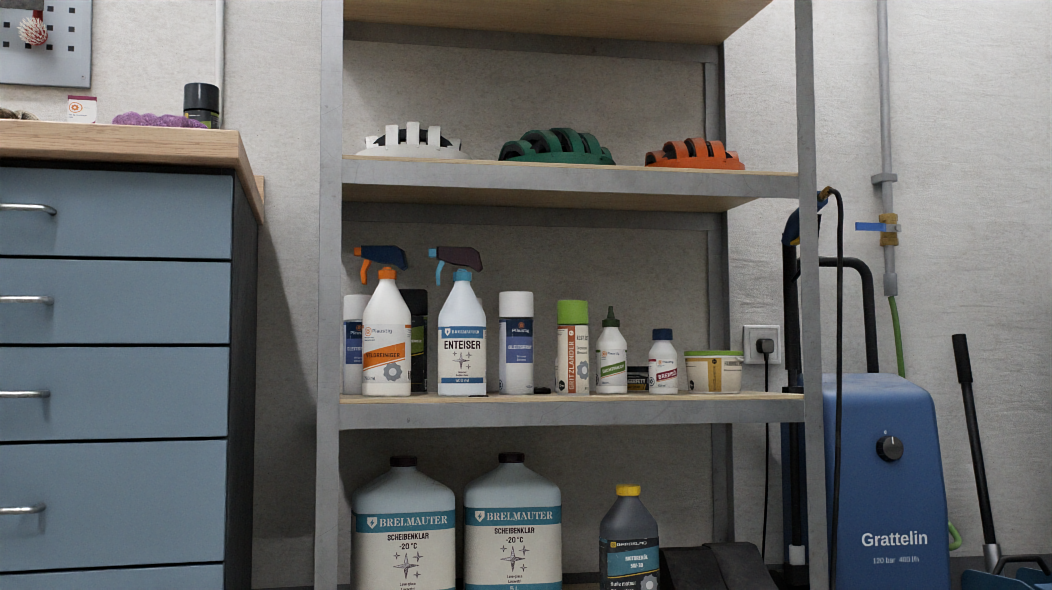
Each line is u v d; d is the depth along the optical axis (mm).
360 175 1621
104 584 1335
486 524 1831
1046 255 2367
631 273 2153
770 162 2241
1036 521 2305
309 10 2056
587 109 2162
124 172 1382
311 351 2002
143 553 1348
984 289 2326
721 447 2154
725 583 1868
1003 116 2373
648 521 1784
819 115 2275
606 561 1763
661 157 1854
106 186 1375
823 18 2297
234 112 2008
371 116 2064
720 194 1748
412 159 1642
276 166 2017
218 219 1402
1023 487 2305
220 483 1375
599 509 2097
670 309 2165
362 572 1757
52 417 1338
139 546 1348
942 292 2303
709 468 2154
